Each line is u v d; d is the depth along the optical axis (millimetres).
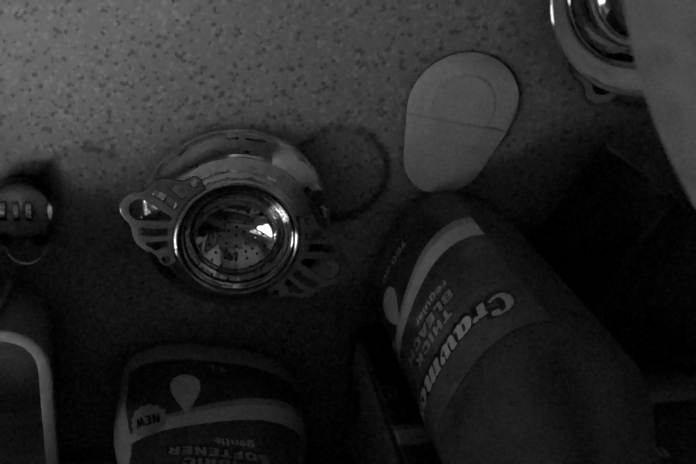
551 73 426
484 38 418
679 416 407
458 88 428
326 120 439
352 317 495
